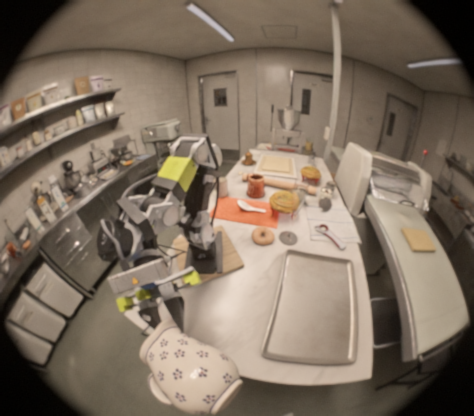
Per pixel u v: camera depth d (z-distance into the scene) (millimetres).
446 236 836
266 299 385
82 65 667
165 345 139
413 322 169
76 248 803
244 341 288
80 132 1046
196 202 390
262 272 460
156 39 1117
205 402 70
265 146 1798
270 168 1068
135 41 971
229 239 558
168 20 768
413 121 1479
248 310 360
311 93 2205
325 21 710
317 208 714
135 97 1643
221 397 80
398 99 1463
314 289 391
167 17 706
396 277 340
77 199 874
